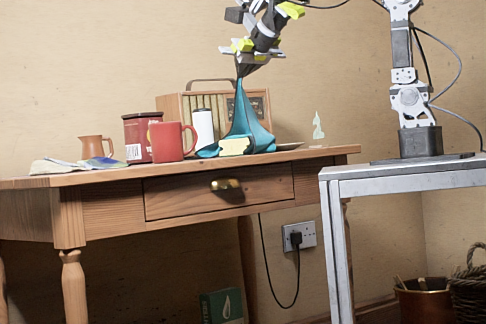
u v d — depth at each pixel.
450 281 2.406
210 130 2.171
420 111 1.829
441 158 1.786
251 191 1.980
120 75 2.341
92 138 2.119
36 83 2.178
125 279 2.322
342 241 1.710
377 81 3.027
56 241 1.690
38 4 2.191
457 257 3.052
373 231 2.978
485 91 2.901
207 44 2.541
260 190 1.998
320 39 2.851
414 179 1.690
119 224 1.750
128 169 1.736
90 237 1.705
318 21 2.848
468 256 2.533
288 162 2.061
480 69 2.909
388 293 3.015
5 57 2.127
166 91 2.437
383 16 3.064
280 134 2.715
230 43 2.598
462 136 2.990
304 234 2.751
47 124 2.193
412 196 3.124
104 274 2.281
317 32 2.843
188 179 1.865
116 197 1.748
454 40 2.982
